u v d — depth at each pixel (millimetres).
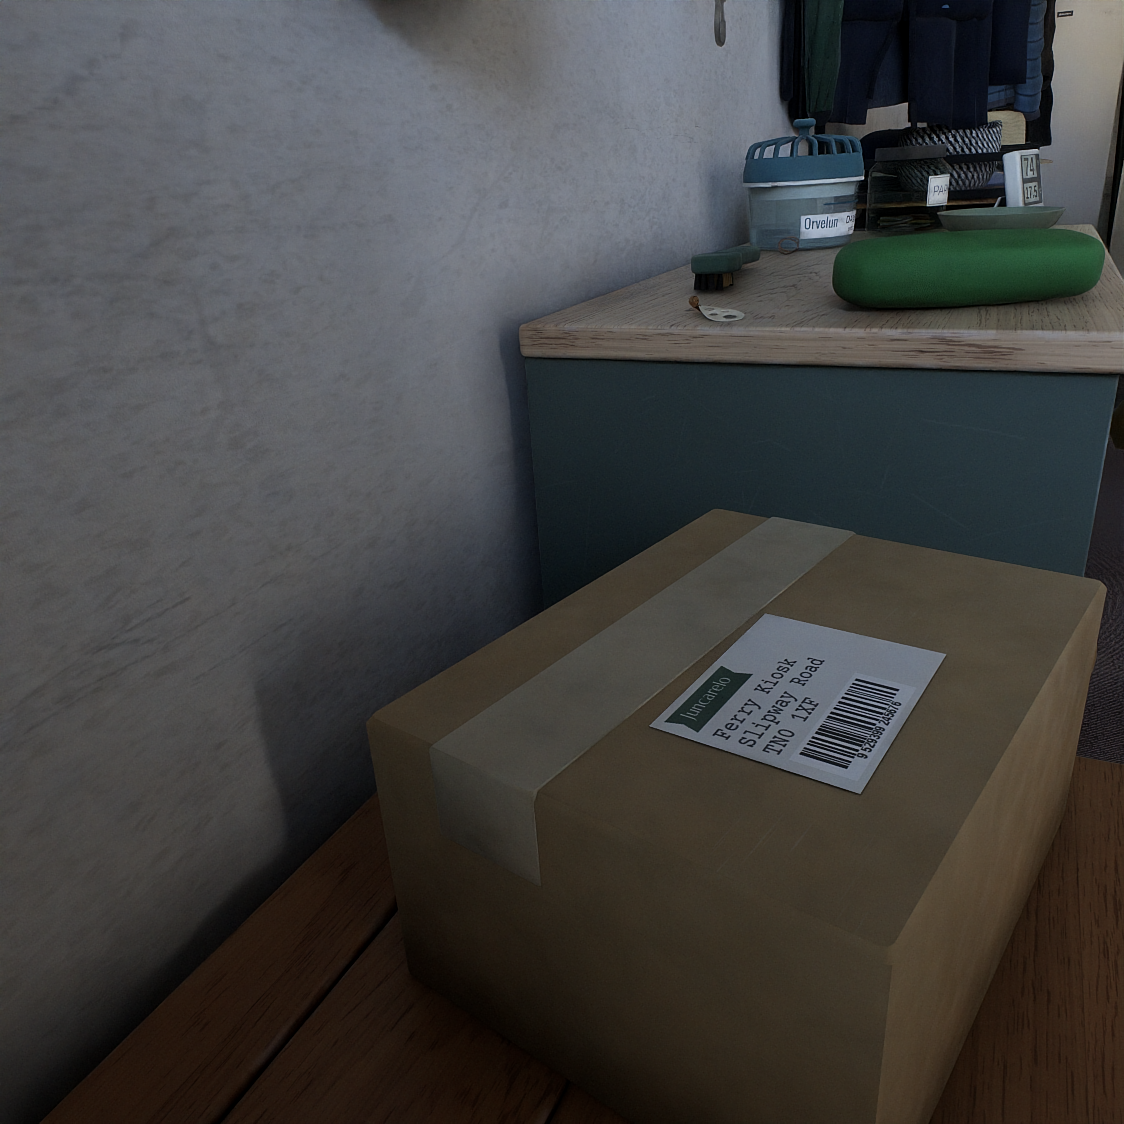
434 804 333
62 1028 378
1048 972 376
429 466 573
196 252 393
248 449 434
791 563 446
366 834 481
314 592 489
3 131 314
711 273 669
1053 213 853
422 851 350
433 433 572
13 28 313
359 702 536
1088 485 503
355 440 504
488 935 341
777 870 256
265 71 416
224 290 409
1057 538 520
